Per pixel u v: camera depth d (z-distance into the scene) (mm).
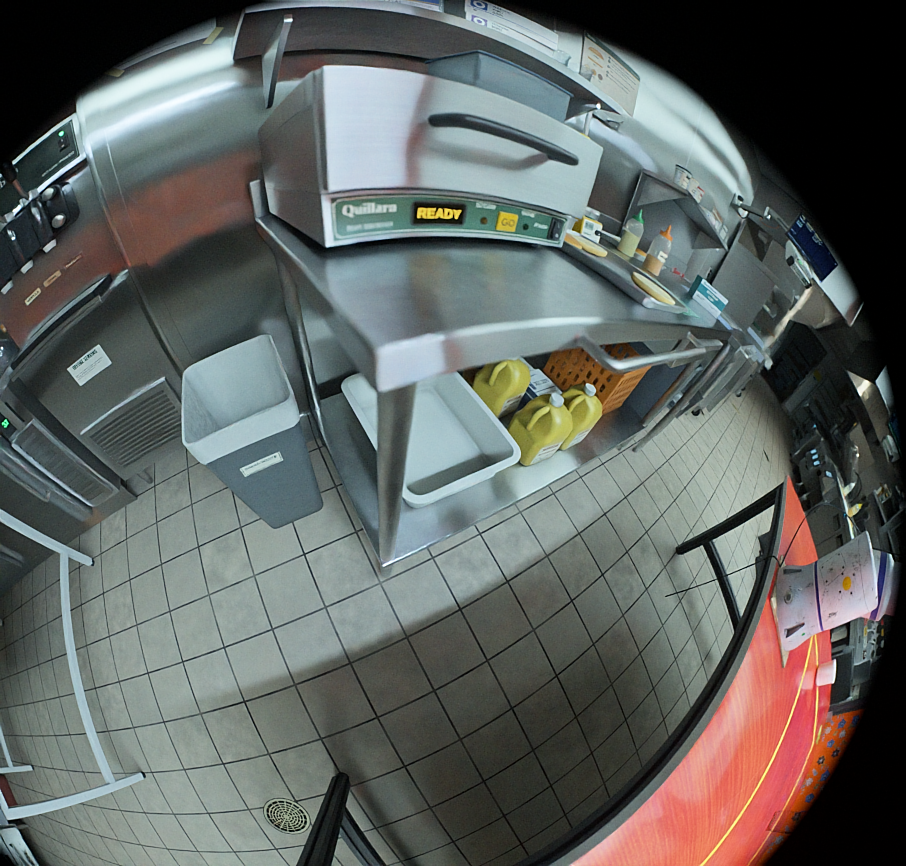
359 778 714
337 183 157
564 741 744
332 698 837
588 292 252
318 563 1030
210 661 859
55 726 556
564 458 961
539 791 660
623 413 1096
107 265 391
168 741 695
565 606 967
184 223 355
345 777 686
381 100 82
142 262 372
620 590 984
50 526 755
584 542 1075
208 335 654
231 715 782
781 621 188
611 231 670
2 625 690
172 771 638
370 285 211
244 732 759
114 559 988
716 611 895
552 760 715
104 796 465
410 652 909
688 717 221
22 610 782
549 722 784
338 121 97
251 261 535
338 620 949
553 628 934
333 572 1018
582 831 168
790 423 2360
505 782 693
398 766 737
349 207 197
